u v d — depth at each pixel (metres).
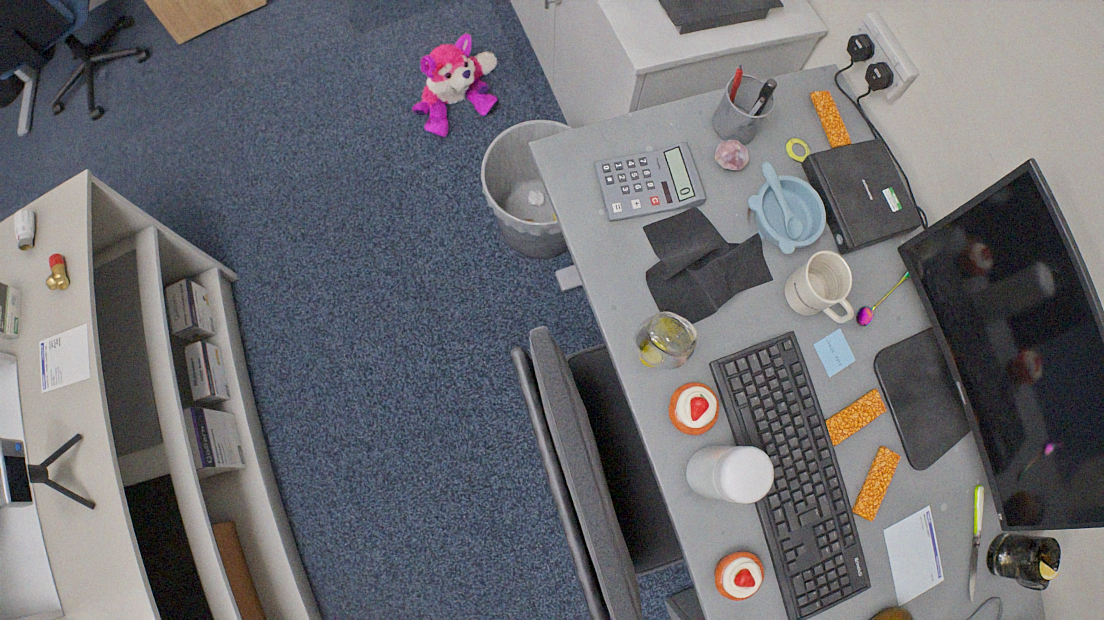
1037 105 0.609
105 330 1.155
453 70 1.639
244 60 1.914
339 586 1.453
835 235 0.915
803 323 0.891
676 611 1.280
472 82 1.668
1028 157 0.662
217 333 1.503
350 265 1.694
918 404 0.837
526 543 1.488
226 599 1.006
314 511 1.509
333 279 1.684
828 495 0.796
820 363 0.874
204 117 1.853
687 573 1.456
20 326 0.873
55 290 0.892
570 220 0.940
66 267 0.904
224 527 1.306
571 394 0.720
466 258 1.695
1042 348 0.559
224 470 1.346
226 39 1.949
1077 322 0.497
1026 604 0.737
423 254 1.700
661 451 0.845
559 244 1.581
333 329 1.645
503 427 1.570
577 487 0.677
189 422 1.227
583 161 0.967
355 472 1.539
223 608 1.000
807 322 0.891
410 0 1.961
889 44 0.853
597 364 1.152
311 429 1.570
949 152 0.841
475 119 1.815
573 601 1.443
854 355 0.876
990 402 0.667
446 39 1.905
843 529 0.777
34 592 0.730
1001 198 0.572
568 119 1.695
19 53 1.369
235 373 1.474
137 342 1.147
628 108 1.150
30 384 0.843
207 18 1.872
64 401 0.835
